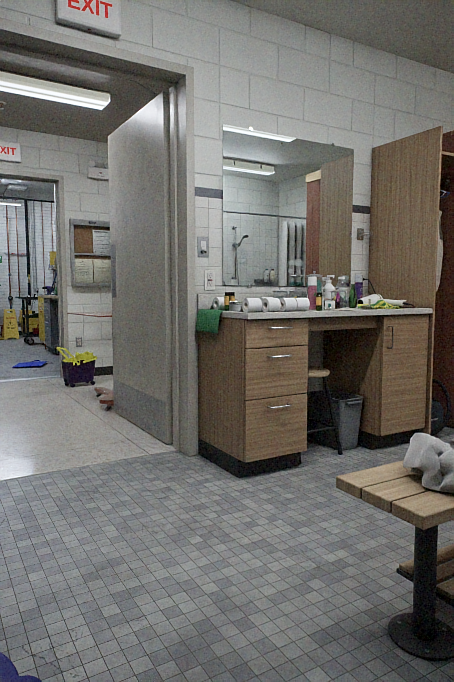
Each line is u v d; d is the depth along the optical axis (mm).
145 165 3309
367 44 3449
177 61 2795
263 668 1331
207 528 2099
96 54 2583
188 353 2953
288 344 2668
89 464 2859
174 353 3077
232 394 2671
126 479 2642
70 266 5612
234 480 2627
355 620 1522
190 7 2810
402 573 1554
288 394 2694
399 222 3380
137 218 3474
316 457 2991
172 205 3004
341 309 2868
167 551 1916
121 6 2623
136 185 3461
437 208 3132
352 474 1452
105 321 5861
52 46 2504
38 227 11164
